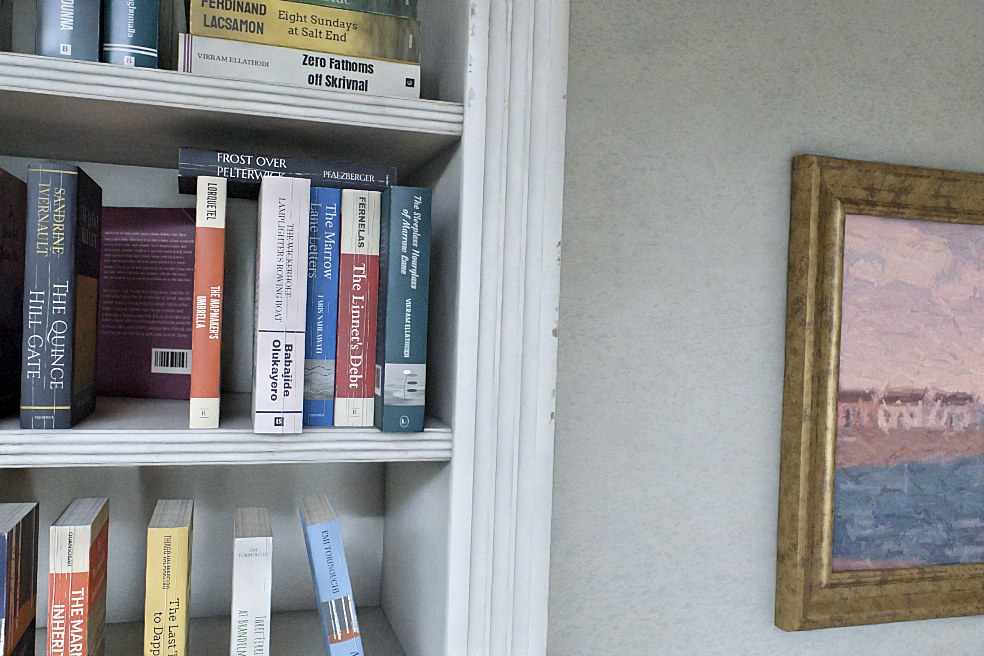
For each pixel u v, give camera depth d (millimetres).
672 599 1162
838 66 1225
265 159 697
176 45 950
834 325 1195
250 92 667
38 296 633
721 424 1179
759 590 1203
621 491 1136
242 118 686
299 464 999
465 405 717
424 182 868
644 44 1133
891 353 1243
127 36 666
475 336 718
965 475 1288
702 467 1172
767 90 1191
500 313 724
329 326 712
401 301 687
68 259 640
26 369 633
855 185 1202
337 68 700
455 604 718
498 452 730
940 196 1248
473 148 714
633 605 1144
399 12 711
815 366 1179
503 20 723
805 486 1171
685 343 1160
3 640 637
